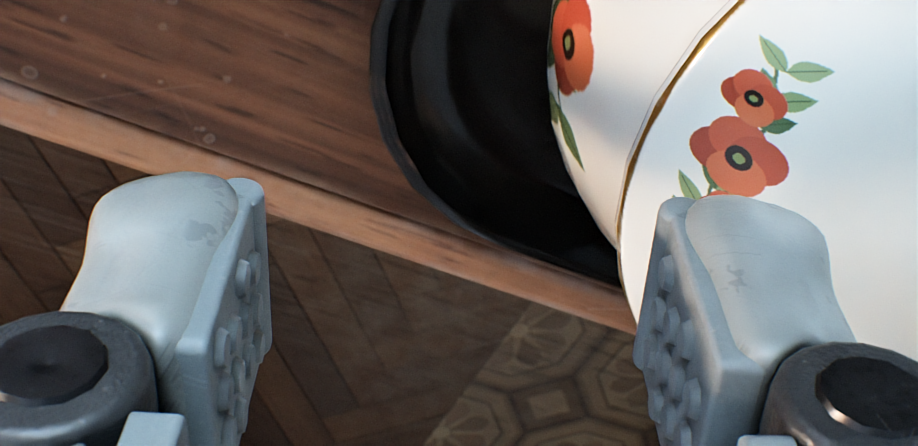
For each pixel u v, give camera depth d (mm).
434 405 1424
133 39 204
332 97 215
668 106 125
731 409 82
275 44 207
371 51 192
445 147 215
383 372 1378
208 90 212
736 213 93
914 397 75
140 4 200
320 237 1231
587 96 150
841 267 127
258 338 98
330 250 1244
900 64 114
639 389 1433
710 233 91
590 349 1378
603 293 256
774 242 90
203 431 83
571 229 229
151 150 220
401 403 1417
